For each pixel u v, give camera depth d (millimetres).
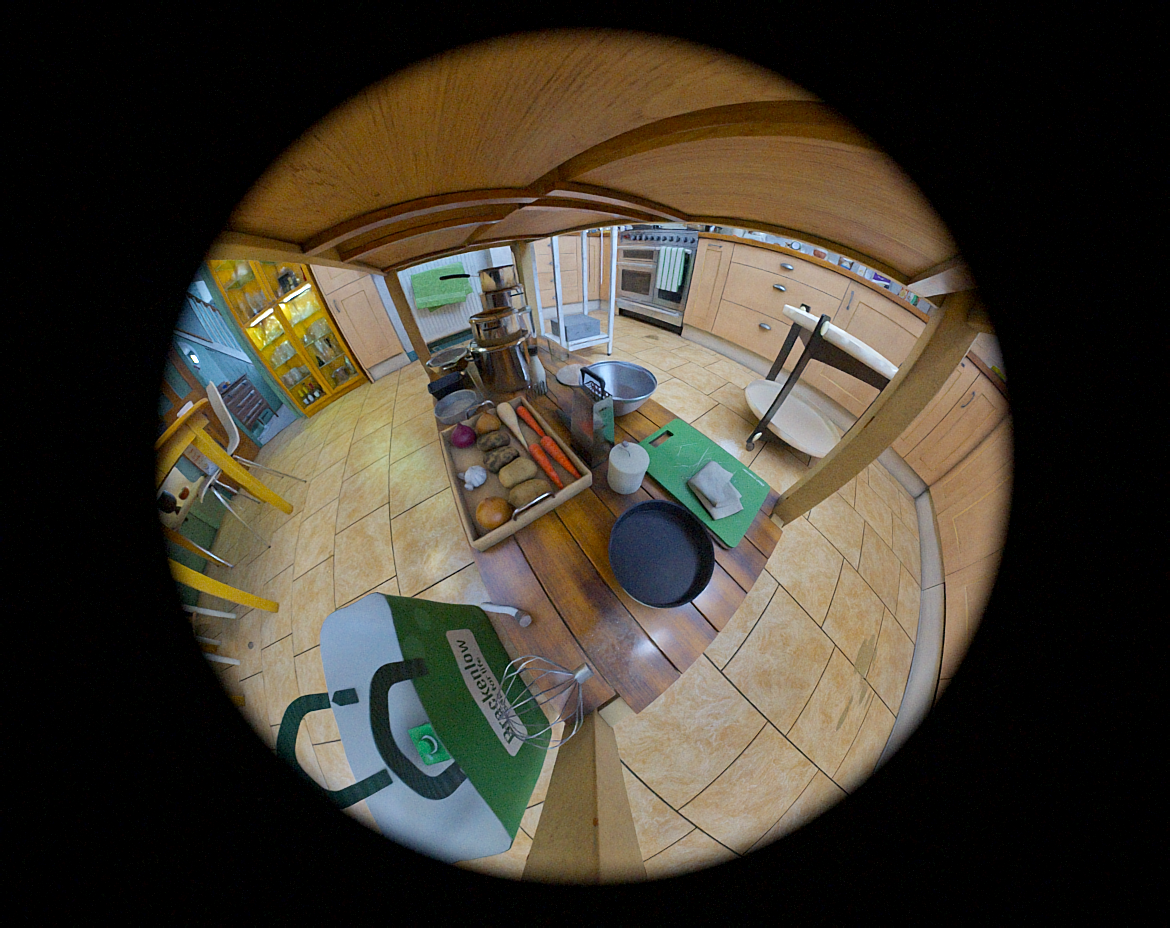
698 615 298
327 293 740
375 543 548
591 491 472
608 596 331
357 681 143
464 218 245
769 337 1091
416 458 806
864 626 281
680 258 1211
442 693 161
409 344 1496
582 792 62
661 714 292
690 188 153
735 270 1013
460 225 252
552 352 984
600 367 667
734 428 902
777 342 1061
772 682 286
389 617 261
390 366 1461
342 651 156
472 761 97
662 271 1392
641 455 423
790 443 652
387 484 713
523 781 108
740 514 403
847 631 298
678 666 247
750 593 457
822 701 194
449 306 1436
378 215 105
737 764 159
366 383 1437
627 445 436
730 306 1199
